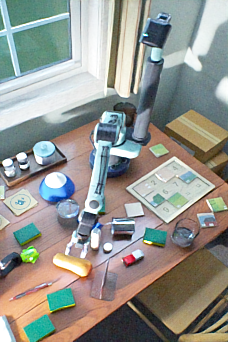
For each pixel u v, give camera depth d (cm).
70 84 149.1
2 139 146.3
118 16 124.8
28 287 110.8
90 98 162.2
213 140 176.5
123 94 149.2
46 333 100.2
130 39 126.2
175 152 153.2
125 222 120.9
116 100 176.6
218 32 161.1
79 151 150.3
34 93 143.8
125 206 131.8
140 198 134.4
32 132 154.8
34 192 134.9
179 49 177.1
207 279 145.6
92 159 141.8
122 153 129.0
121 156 139.1
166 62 178.7
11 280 111.9
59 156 146.7
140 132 127.2
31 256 115.2
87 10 131.1
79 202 133.0
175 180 142.3
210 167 183.4
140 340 167.5
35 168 141.7
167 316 134.9
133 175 143.3
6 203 129.7
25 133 152.4
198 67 182.4
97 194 93.2
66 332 102.8
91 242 116.6
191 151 178.8
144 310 176.8
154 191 136.7
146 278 115.0
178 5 151.4
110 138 92.7
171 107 218.2
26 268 114.8
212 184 141.1
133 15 118.2
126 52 131.4
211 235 127.0
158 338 168.6
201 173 146.2
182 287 142.7
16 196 132.0
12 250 118.6
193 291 141.9
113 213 130.7
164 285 142.8
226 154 190.4
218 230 128.5
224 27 157.2
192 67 185.8
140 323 172.6
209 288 143.1
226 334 98.6
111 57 140.4
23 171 140.3
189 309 137.1
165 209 132.7
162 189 138.9
